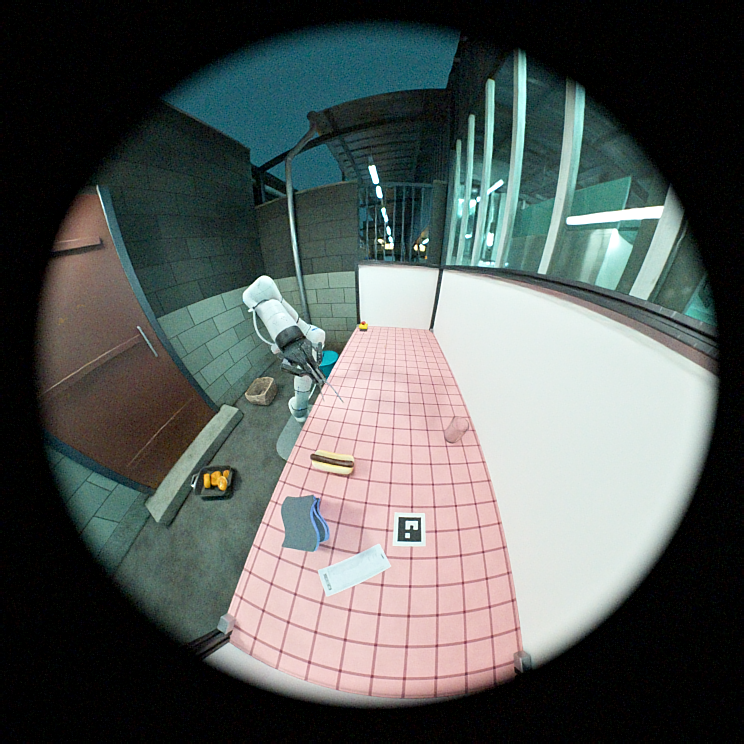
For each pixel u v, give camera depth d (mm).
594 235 149
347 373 823
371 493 364
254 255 1402
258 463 938
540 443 228
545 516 149
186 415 819
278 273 1669
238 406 1389
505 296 389
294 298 1872
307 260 1557
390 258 9782
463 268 638
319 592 147
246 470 869
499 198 930
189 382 865
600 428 110
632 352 72
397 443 501
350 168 1472
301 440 495
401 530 278
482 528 251
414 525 287
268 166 930
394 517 307
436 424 560
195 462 710
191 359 901
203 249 794
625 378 82
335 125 653
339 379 782
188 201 485
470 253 1372
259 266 1532
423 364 897
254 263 1441
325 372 1707
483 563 178
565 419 181
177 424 726
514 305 351
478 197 976
